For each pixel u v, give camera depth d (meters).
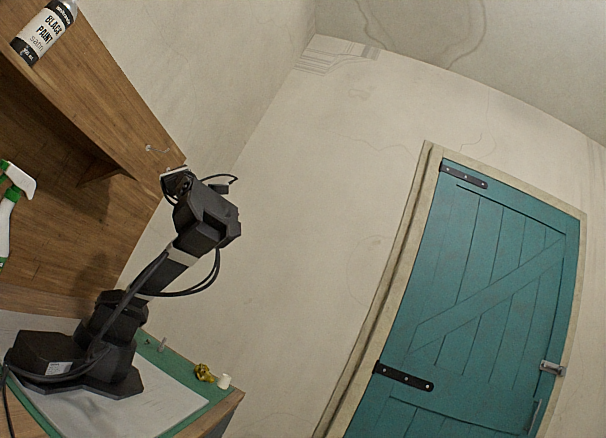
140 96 0.798
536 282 1.120
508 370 1.005
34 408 0.268
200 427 0.488
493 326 1.090
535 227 1.214
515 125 1.492
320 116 1.654
